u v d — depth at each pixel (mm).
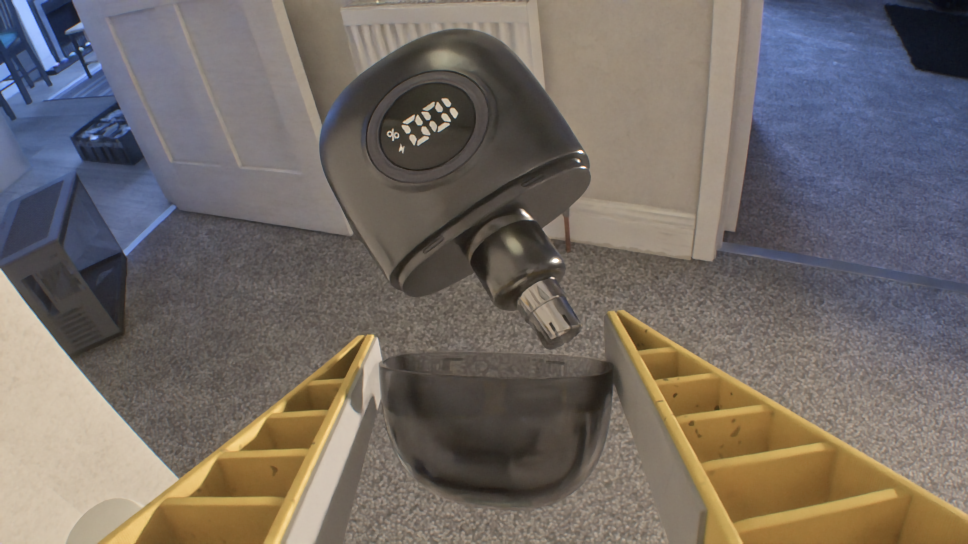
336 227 1912
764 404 96
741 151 1491
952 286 1389
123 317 1770
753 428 95
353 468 115
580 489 1189
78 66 4410
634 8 1232
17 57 4288
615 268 1645
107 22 1651
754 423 95
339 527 101
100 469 311
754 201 1771
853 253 1545
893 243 1547
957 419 1117
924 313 1348
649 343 132
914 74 2282
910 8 2806
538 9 1321
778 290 1493
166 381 1573
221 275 1887
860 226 1620
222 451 101
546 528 1138
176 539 88
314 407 127
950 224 1564
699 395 109
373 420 136
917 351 1271
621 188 1580
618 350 130
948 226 1559
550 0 1294
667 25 1229
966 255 1462
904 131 1956
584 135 1512
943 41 2451
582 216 1672
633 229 1632
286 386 1504
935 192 1681
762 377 1310
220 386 1533
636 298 1552
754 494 83
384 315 1642
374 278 1761
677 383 108
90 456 304
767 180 1839
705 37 1212
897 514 68
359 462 120
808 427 86
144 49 1696
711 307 1489
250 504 85
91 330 1661
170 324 1748
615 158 1523
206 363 1603
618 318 142
